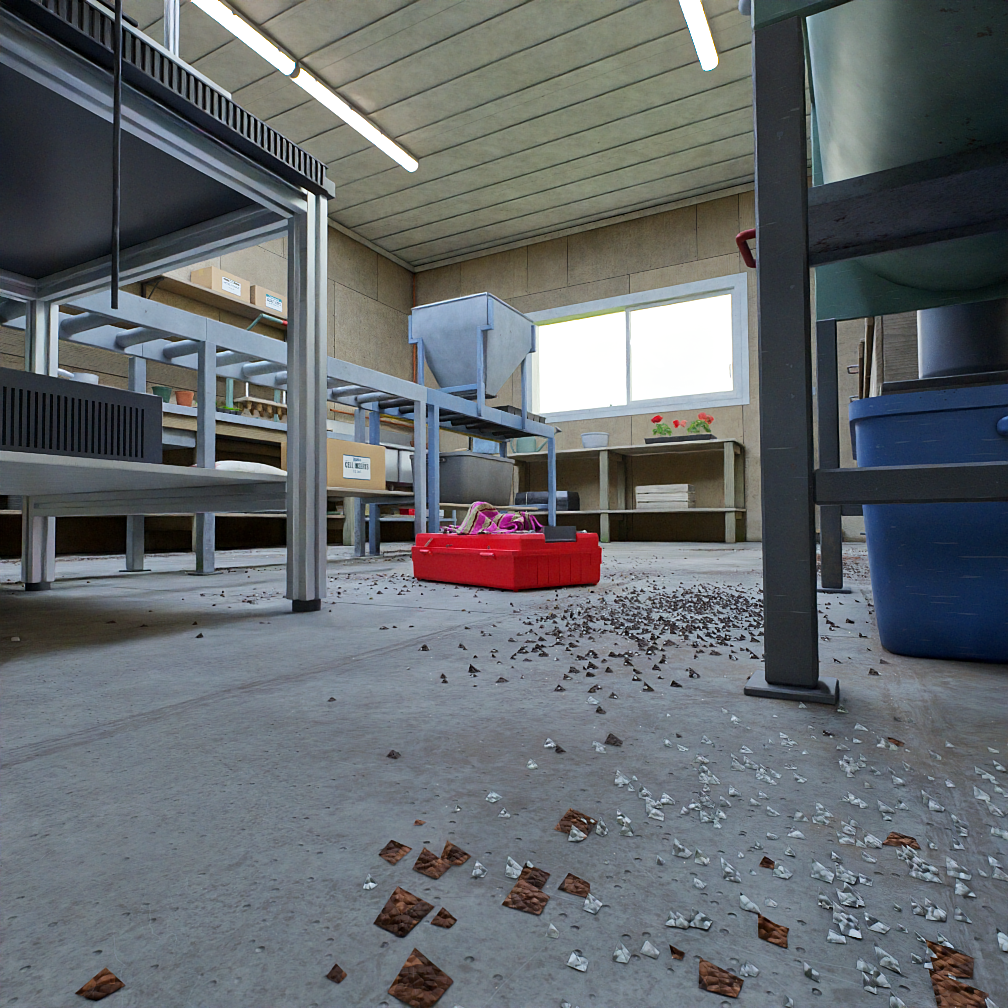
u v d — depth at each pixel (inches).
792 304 21.34
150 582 67.93
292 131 182.43
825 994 7.73
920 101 29.74
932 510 26.28
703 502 215.97
